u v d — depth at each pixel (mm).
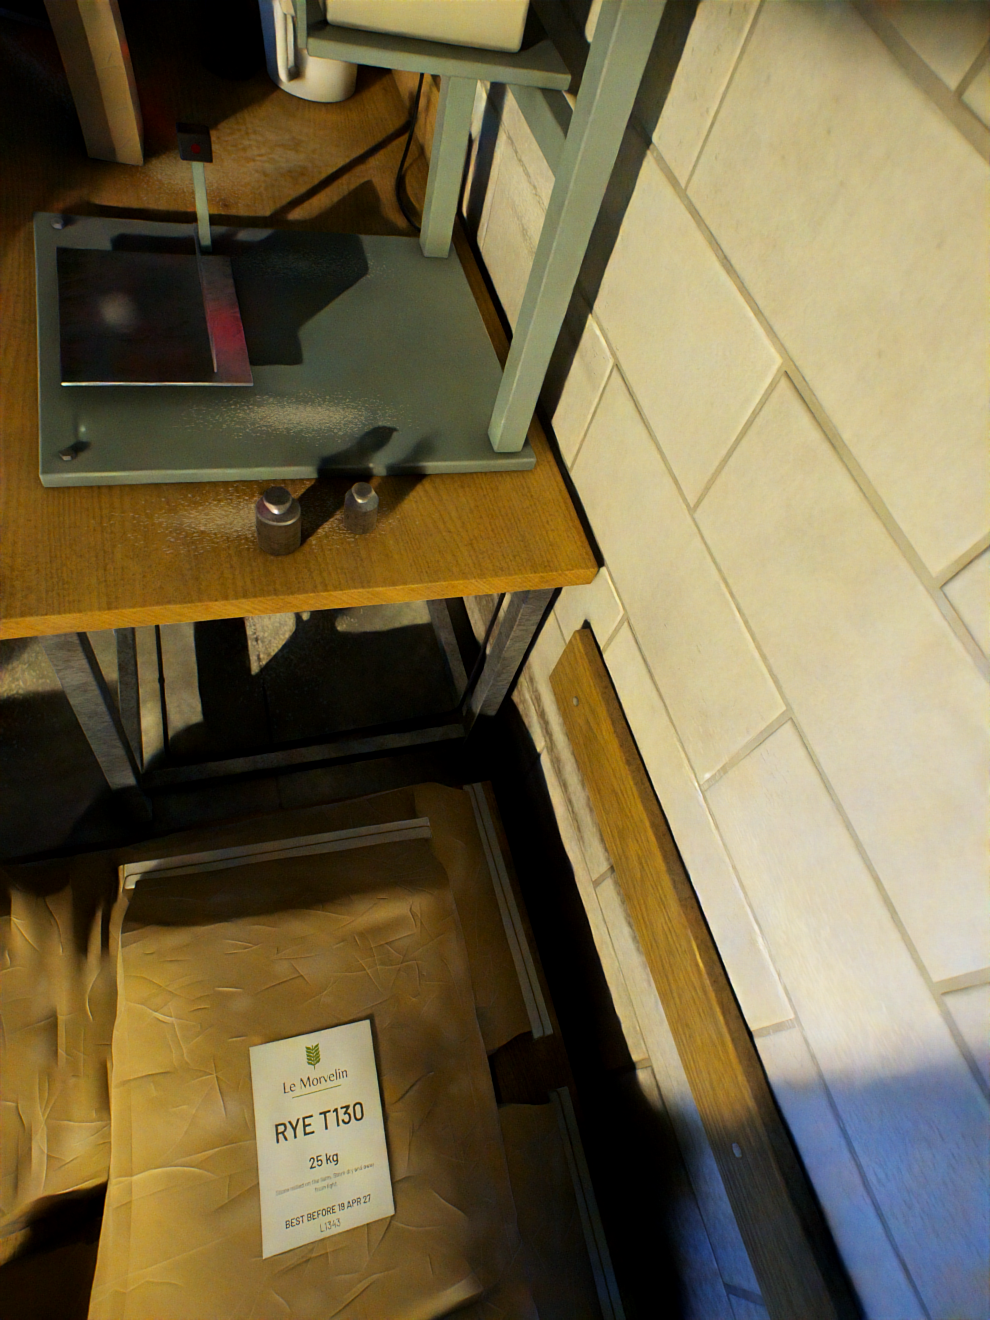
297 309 1161
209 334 1020
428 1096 980
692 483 857
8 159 1221
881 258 597
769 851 809
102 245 1139
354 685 1718
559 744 1301
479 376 1173
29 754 1498
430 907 1105
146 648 1660
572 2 983
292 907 1059
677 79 805
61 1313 937
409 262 1279
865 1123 728
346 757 1454
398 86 1601
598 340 1017
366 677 1734
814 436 681
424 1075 991
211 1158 897
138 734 1449
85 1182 1018
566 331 1099
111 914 1135
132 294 1061
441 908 1114
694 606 880
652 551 950
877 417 617
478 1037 1079
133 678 1502
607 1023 1255
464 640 1738
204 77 1464
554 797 1349
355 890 1094
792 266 683
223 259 1139
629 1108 1213
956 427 555
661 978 1001
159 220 1231
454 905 1138
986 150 522
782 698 764
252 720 1626
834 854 720
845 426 649
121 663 1513
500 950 1280
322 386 1090
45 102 1313
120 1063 963
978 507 547
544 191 1115
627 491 990
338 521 1001
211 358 1031
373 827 1223
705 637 868
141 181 1270
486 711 1433
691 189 802
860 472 642
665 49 818
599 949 1249
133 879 1105
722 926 909
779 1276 840
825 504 678
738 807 849
